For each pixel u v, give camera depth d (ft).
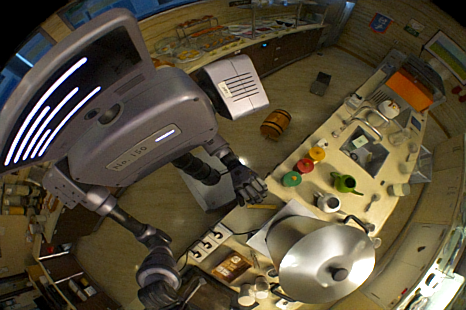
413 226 4.994
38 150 0.392
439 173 5.012
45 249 3.469
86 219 4.363
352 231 1.064
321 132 3.061
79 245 5.402
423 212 4.892
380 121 2.798
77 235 4.211
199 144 1.916
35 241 2.614
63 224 3.251
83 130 0.729
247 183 2.457
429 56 2.747
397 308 2.558
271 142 6.109
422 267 3.091
